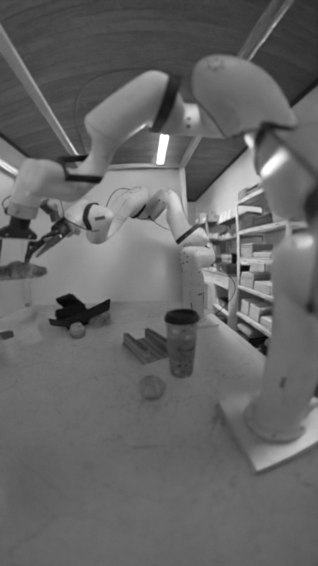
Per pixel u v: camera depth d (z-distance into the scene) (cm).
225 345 59.7
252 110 16.9
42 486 14.1
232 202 292.4
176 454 22.6
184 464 20.5
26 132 147.4
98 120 23.6
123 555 6.0
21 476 14.5
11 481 12.9
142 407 34.3
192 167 301.3
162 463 21.0
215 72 14.8
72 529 8.6
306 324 19.6
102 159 32.4
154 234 122.7
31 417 27.9
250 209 239.4
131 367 49.9
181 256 77.7
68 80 91.7
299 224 119.1
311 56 40.6
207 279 297.0
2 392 33.0
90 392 38.6
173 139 211.5
